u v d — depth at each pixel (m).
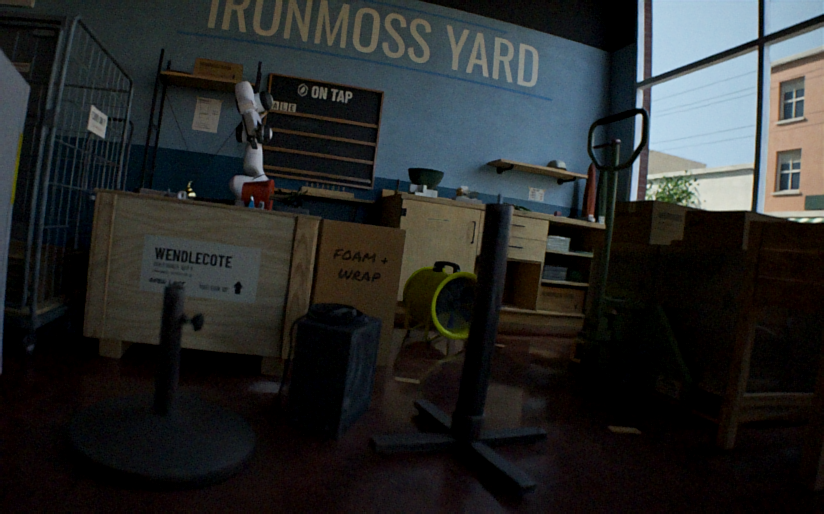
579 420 1.496
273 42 3.902
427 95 4.092
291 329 1.288
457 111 4.133
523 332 3.246
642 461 1.167
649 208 2.087
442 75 4.109
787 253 1.164
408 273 3.454
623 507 0.920
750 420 1.483
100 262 1.570
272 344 1.690
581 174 4.035
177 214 1.628
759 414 1.489
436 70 4.101
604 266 1.915
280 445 1.132
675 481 1.044
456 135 4.134
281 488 0.927
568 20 4.287
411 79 4.071
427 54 4.087
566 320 3.744
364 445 1.190
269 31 3.895
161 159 3.794
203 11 3.816
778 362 1.543
